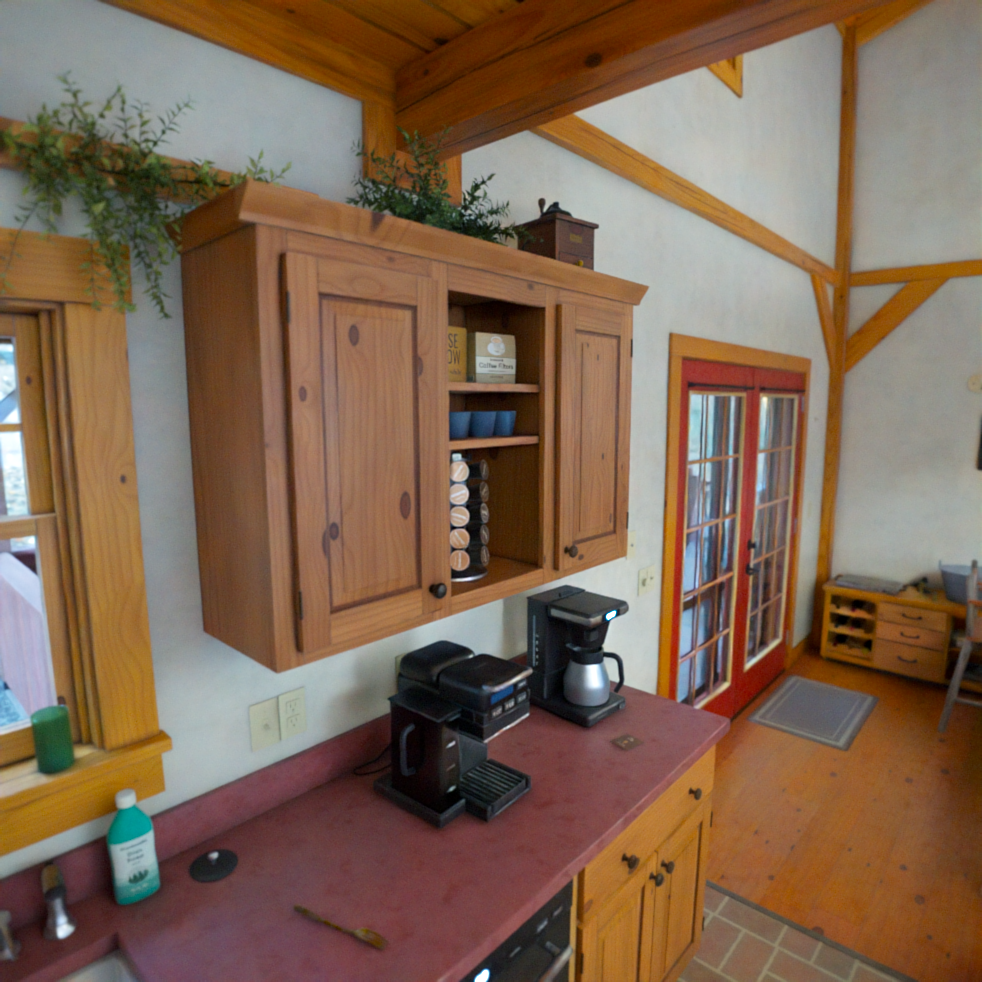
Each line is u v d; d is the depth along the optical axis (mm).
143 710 1218
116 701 1179
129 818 1138
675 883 1737
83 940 1059
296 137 1366
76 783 1108
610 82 1210
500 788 1466
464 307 1778
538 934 1227
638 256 2454
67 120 1048
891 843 2584
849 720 3631
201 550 1277
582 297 1677
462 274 1349
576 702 1872
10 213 1004
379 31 1348
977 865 2427
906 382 4288
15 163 956
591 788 1530
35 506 1154
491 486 1779
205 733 1338
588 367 1691
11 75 981
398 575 1268
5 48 970
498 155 1834
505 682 1379
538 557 1665
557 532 1668
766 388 3507
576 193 2126
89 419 1106
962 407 4080
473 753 1546
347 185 1473
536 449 1656
